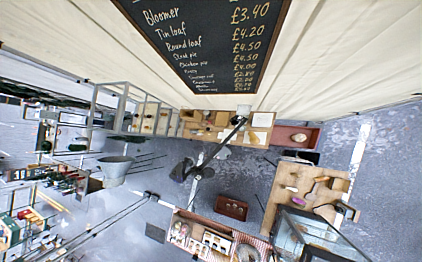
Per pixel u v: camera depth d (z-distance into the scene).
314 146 1.257
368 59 0.450
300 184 1.003
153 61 0.664
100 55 0.660
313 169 0.975
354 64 0.483
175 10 0.338
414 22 0.316
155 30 0.413
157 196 2.404
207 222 1.287
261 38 0.390
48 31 0.531
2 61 0.905
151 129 1.267
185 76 0.704
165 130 1.469
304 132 1.385
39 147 2.387
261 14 0.319
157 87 1.013
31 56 0.761
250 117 1.161
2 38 0.618
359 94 0.716
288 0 0.278
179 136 1.904
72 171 2.155
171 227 1.345
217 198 1.871
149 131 1.276
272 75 0.637
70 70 0.902
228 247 1.097
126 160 1.793
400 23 0.323
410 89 0.612
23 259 3.147
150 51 0.582
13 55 0.768
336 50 0.429
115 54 0.637
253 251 1.051
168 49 0.497
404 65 0.466
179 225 1.245
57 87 1.422
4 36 0.604
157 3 0.325
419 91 0.610
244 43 0.418
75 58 0.736
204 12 0.333
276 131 1.488
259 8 0.306
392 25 0.330
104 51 0.621
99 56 0.672
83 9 0.413
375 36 0.364
